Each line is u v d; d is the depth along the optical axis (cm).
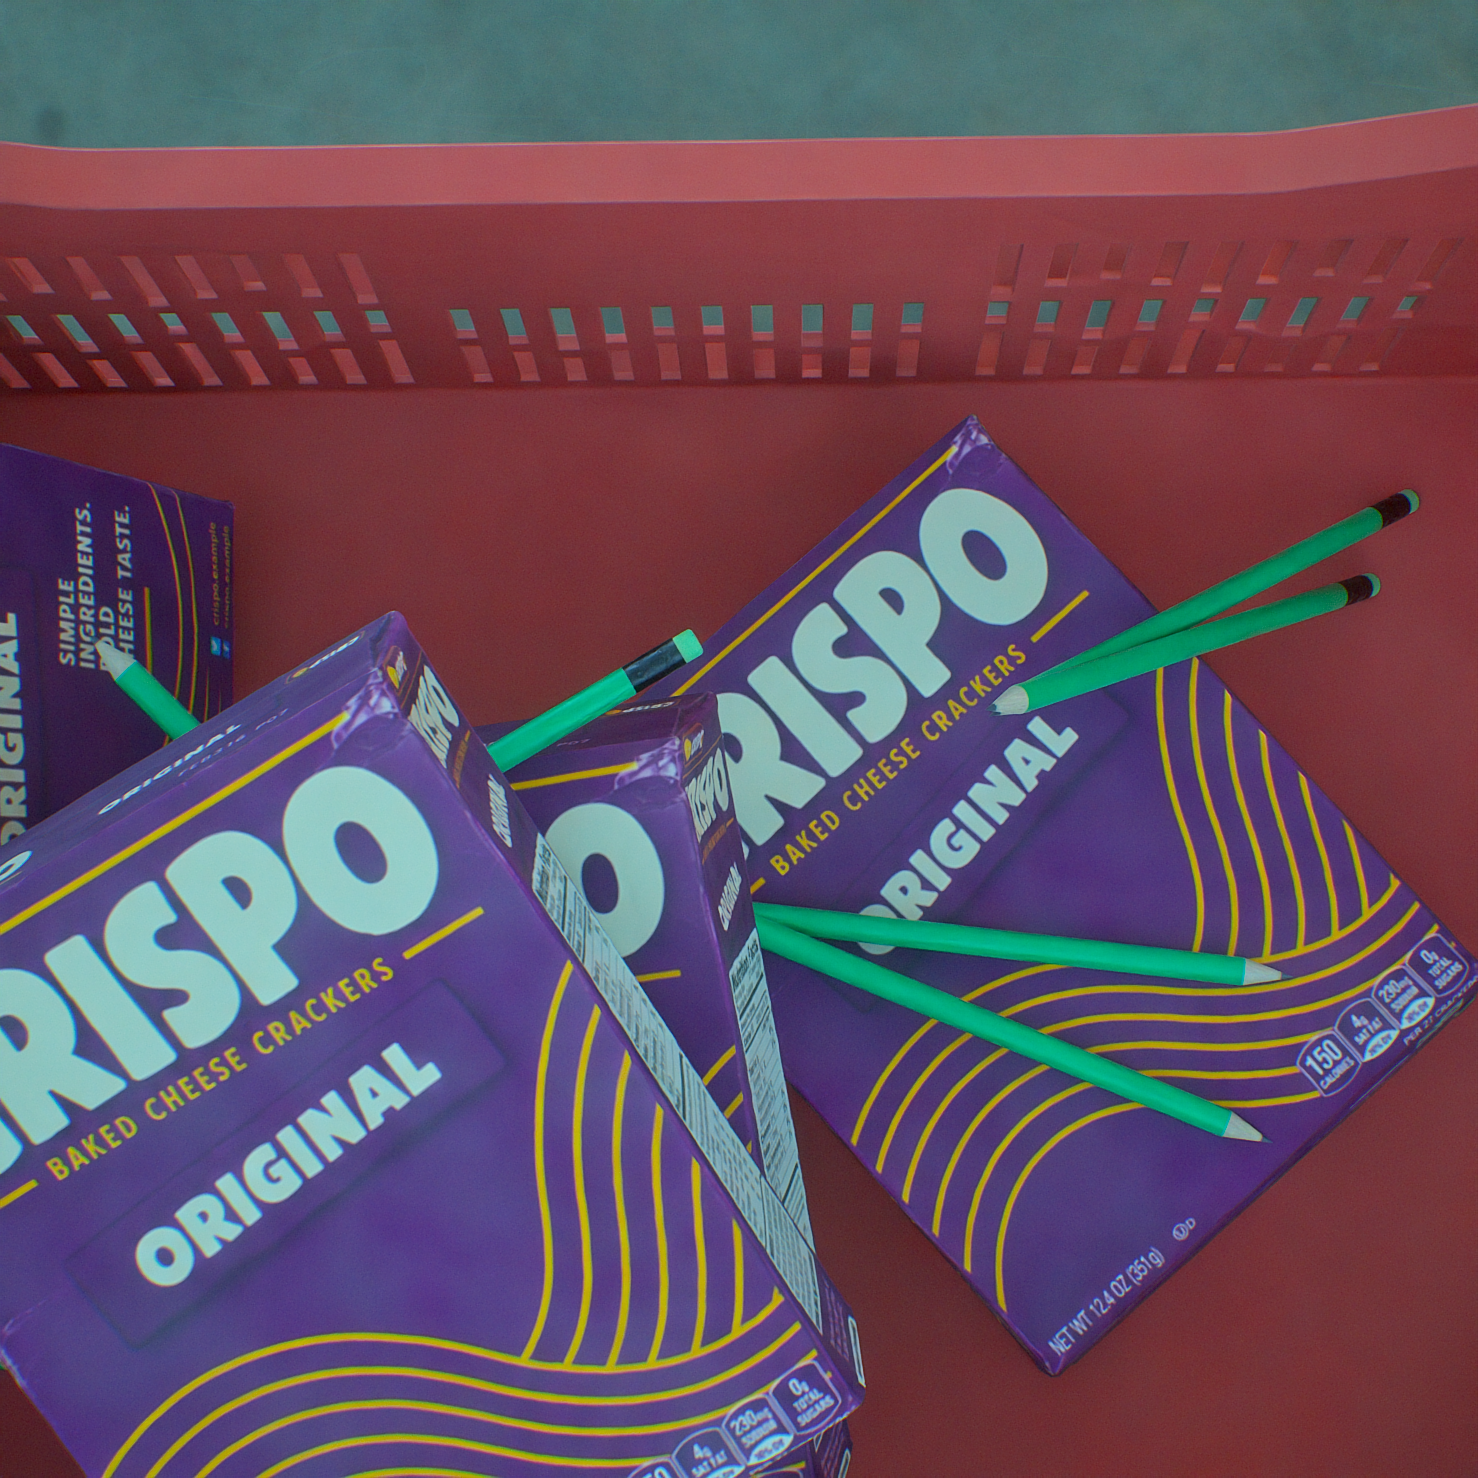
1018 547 89.1
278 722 71.4
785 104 99.3
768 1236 76.3
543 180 79.6
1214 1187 86.0
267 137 99.2
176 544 90.3
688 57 99.5
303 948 72.1
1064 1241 85.9
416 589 95.7
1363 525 93.5
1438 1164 93.0
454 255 83.6
